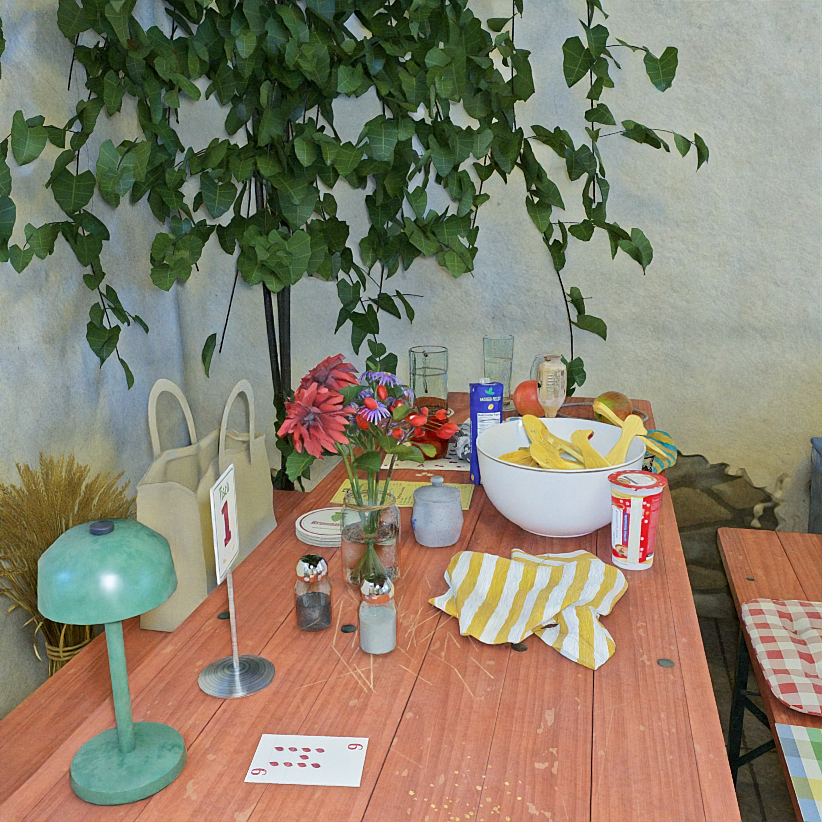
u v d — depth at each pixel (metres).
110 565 0.587
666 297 2.235
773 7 2.007
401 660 0.821
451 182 1.832
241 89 1.848
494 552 1.066
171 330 2.537
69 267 2.045
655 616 0.899
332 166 2.009
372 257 1.908
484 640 0.844
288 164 1.800
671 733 0.705
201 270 2.527
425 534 1.073
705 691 0.764
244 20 1.817
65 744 0.701
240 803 0.630
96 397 2.178
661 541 1.092
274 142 1.761
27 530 1.637
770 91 2.055
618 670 0.799
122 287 2.273
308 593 0.897
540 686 0.775
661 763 0.668
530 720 0.725
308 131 1.786
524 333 2.353
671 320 2.248
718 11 2.036
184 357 2.617
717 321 2.221
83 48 1.843
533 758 0.676
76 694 1.269
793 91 2.043
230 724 0.724
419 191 1.818
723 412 2.280
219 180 1.748
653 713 0.732
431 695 0.763
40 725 1.195
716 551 2.380
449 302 2.381
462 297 2.368
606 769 0.662
